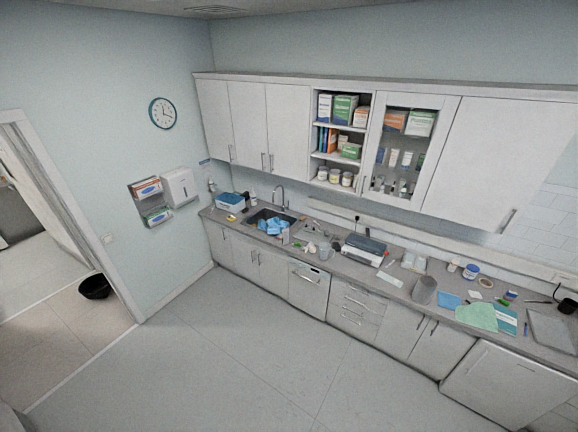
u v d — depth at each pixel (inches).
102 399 81.50
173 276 111.12
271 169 88.28
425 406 79.62
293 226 99.89
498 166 52.80
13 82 54.63
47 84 59.11
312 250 86.07
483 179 55.40
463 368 71.01
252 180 114.78
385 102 58.39
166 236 101.21
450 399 81.20
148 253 96.68
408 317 74.84
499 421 73.56
